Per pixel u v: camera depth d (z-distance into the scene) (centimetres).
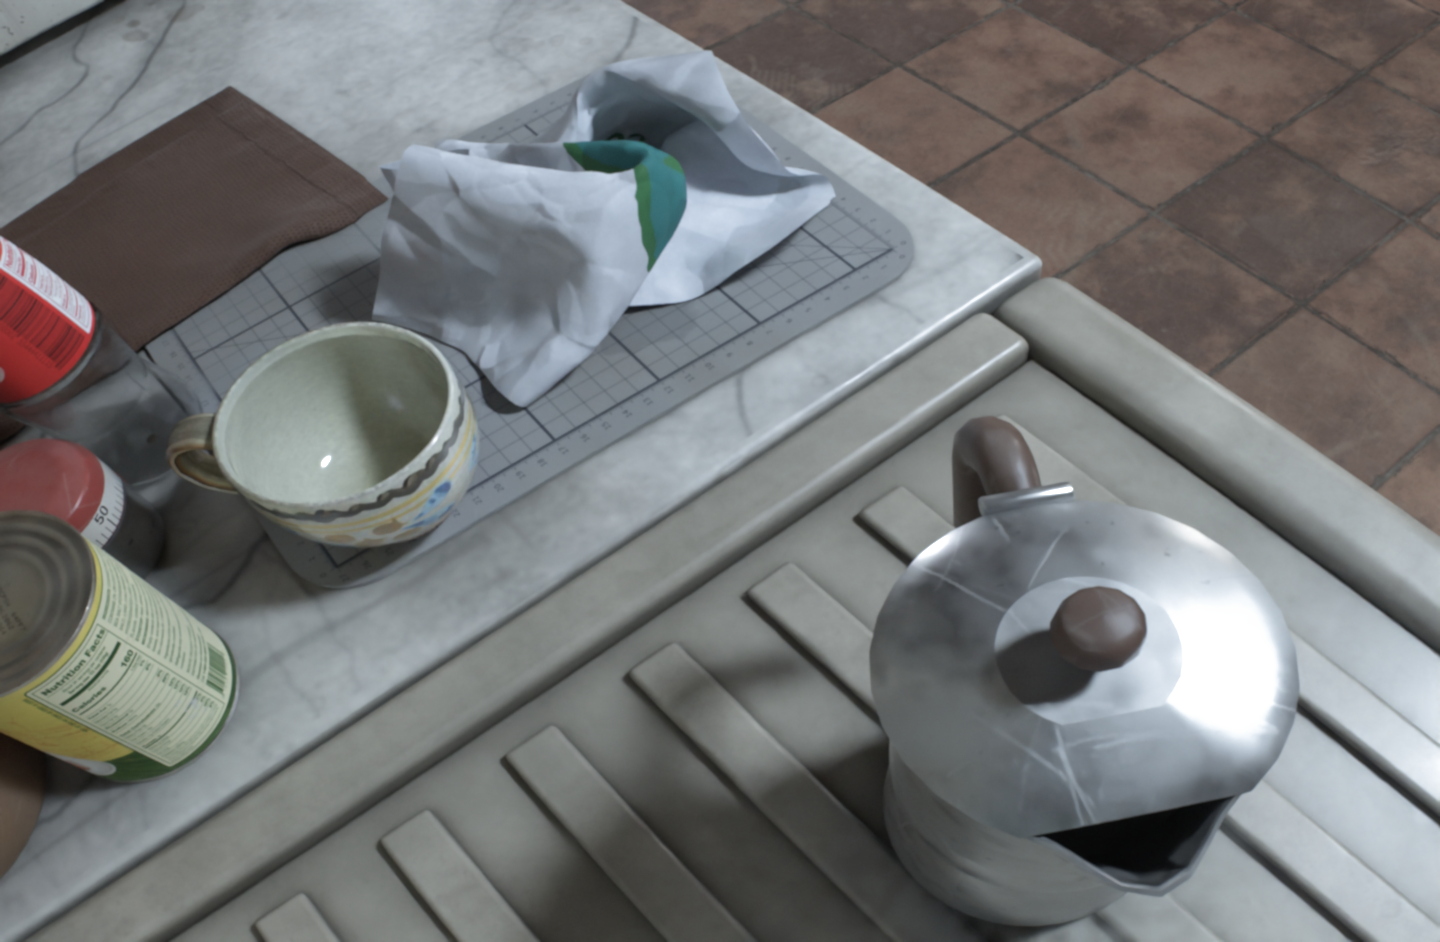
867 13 198.8
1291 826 38.9
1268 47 185.5
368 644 45.8
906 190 56.0
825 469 48.1
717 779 42.7
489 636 45.6
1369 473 141.4
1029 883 31.9
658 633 46.1
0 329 40.8
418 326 53.4
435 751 43.6
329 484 48.2
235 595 47.6
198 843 41.9
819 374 50.6
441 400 47.8
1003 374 50.9
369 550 47.8
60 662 35.6
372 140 62.1
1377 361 150.2
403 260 50.6
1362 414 146.1
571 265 48.4
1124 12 193.3
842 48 194.1
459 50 65.7
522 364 50.2
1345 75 180.3
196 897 40.9
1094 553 28.0
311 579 47.3
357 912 41.2
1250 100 178.9
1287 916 37.8
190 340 55.2
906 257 53.3
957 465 33.9
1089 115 179.9
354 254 57.1
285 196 59.8
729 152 56.7
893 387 49.9
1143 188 170.5
